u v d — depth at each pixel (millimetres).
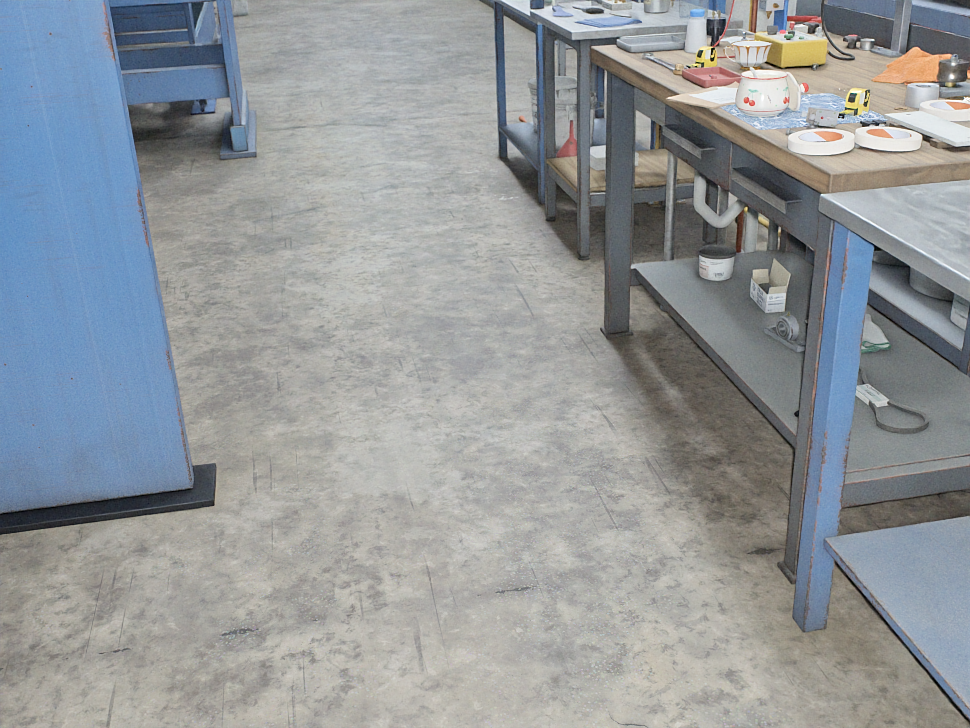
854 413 2400
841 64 2677
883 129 1972
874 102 2271
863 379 2525
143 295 2372
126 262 2334
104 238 2303
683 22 3708
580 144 3825
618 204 3190
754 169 2203
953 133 1926
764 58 2635
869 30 2932
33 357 2381
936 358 2640
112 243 2311
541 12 4082
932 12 2815
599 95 5408
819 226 1927
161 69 5493
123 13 6509
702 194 3619
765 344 2751
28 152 2199
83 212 2271
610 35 3643
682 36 3632
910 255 1517
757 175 2173
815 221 1971
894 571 1878
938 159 1847
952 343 2909
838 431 1882
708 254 3154
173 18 8998
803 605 2052
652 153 4356
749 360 2668
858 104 2147
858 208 1679
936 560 1902
